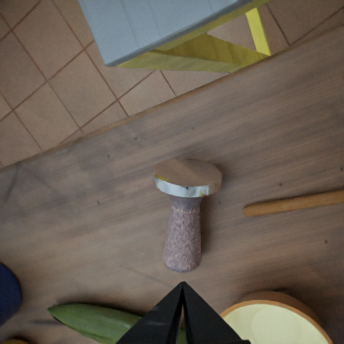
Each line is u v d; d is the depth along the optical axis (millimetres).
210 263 372
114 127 361
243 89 319
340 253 335
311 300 354
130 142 360
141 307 408
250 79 316
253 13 1094
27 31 1442
